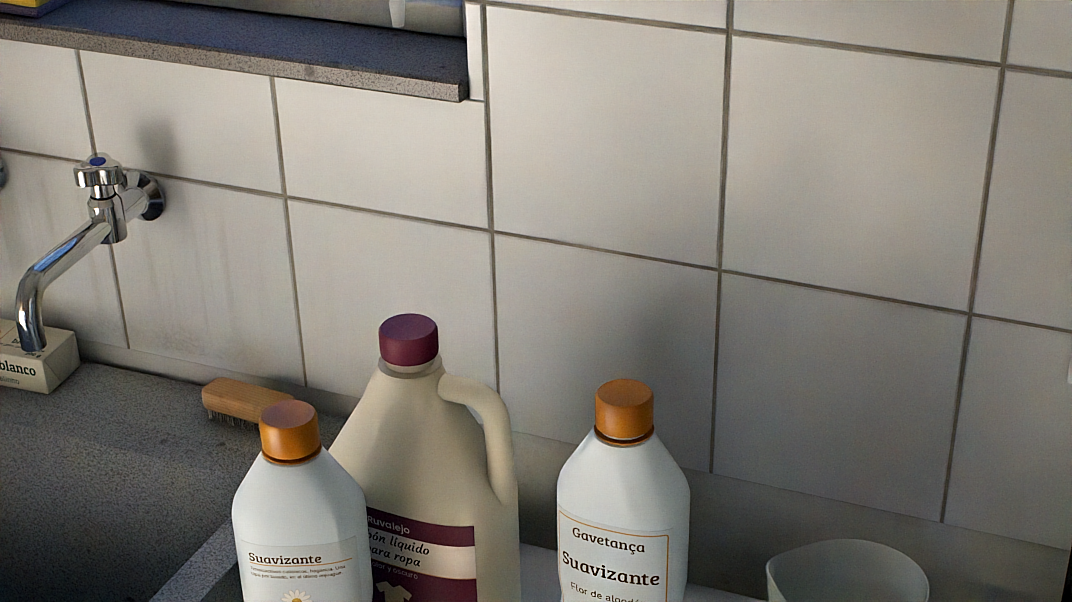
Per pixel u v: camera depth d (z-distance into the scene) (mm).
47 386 1821
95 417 1787
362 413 1426
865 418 1522
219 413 1759
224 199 1687
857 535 1597
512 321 1623
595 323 1585
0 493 1856
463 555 1431
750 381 1550
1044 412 1446
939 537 1561
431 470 1406
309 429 1324
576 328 1597
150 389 1825
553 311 1597
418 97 1523
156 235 1748
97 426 1774
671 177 1473
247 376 1806
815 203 1431
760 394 1553
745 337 1528
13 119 1743
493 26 1466
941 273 1418
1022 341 1420
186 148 1672
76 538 1843
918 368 1474
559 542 1411
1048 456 1467
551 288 1585
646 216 1504
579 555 1396
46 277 1600
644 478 1341
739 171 1444
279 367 1775
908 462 1527
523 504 1744
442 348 1674
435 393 1391
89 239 1645
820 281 1468
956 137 1351
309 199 1646
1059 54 1284
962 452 1499
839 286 1463
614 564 1384
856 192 1411
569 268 1565
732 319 1524
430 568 1447
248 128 1629
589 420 1647
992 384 1452
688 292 1527
